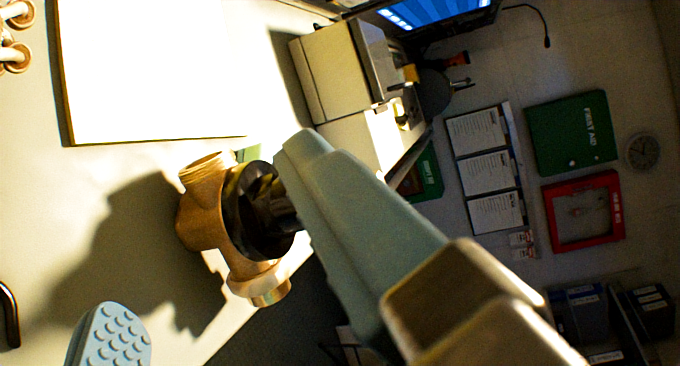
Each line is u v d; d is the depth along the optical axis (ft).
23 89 0.683
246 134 1.365
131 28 0.967
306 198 0.192
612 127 5.424
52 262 0.673
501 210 6.749
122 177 0.886
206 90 1.215
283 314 5.839
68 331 0.662
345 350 7.243
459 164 6.849
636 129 5.639
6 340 0.542
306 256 1.590
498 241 7.038
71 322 0.674
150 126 0.971
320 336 6.636
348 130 1.880
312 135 0.250
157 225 0.952
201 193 0.924
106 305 0.277
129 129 0.905
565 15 5.682
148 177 0.961
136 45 0.975
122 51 0.926
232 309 1.122
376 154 1.860
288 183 0.217
